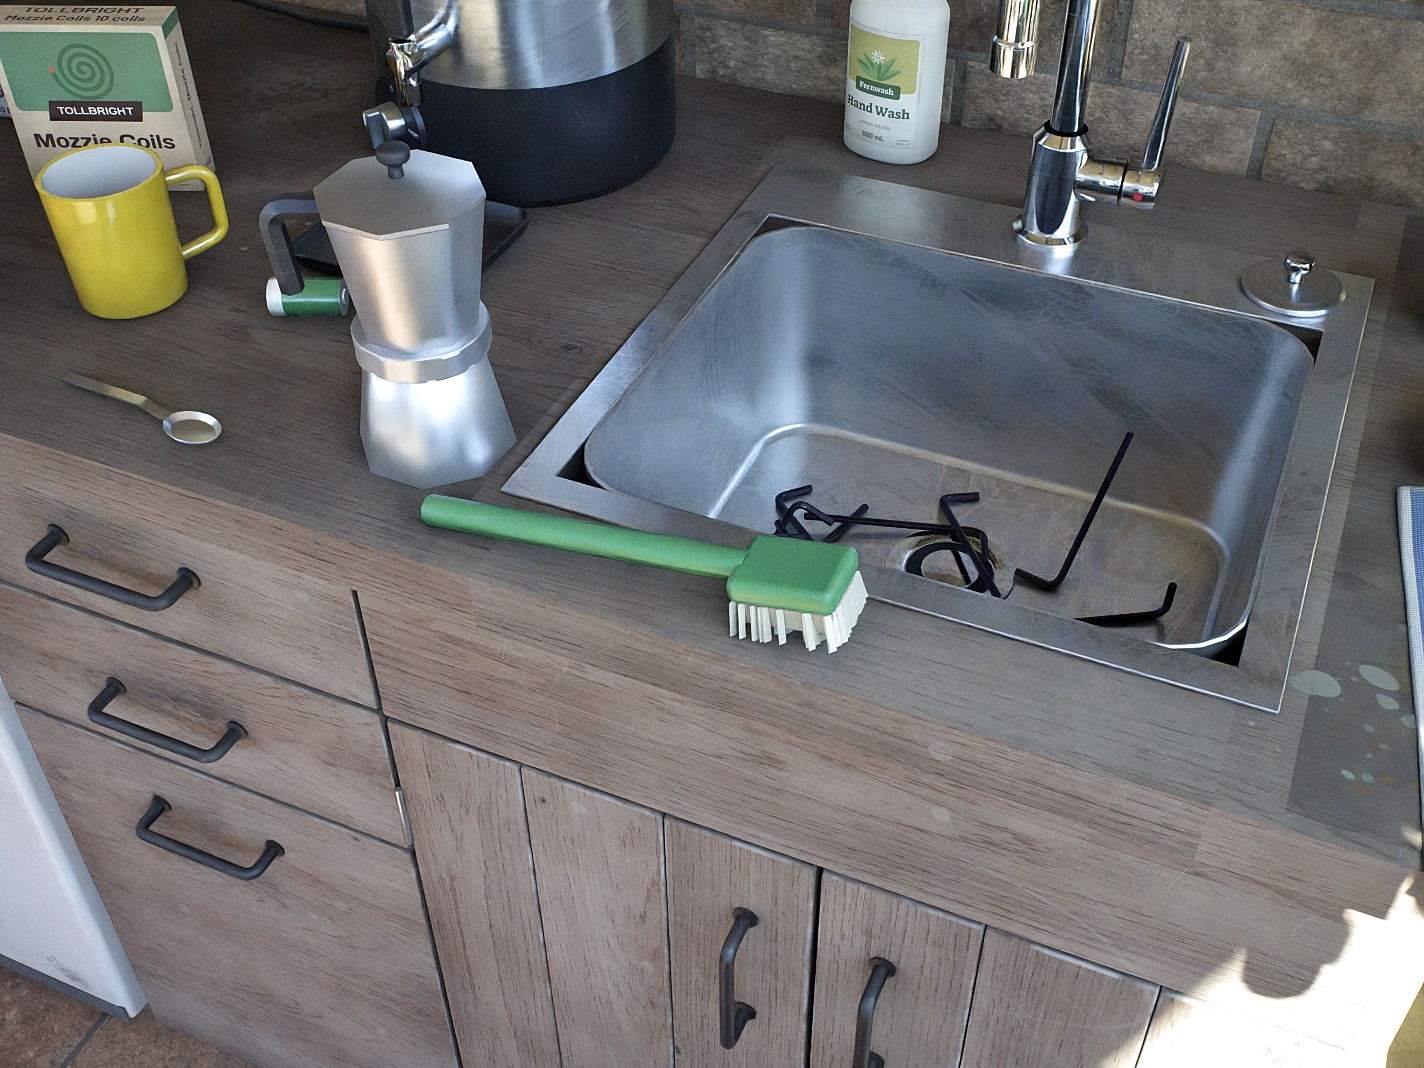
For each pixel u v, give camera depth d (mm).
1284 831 708
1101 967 878
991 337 1109
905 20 1112
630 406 971
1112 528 1122
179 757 1178
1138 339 1063
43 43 1094
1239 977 830
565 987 1151
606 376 977
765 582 776
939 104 1171
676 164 1193
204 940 1375
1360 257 1080
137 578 1042
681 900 1011
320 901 1231
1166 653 789
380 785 1079
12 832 1416
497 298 1052
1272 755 741
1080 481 1146
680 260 1087
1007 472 1166
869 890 920
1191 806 723
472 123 1098
